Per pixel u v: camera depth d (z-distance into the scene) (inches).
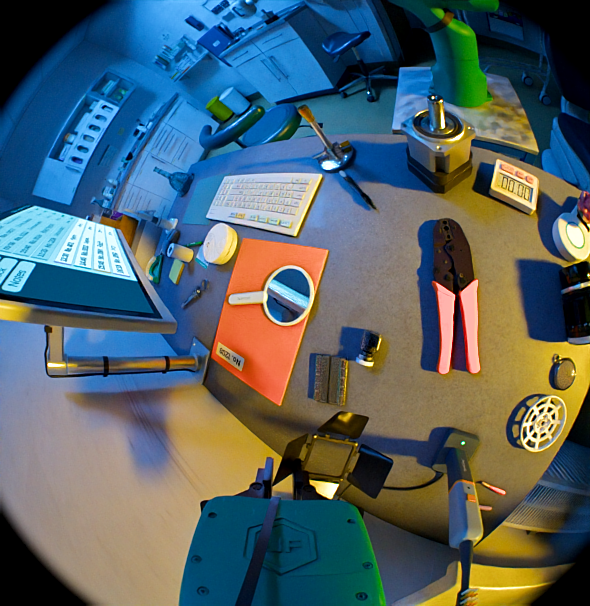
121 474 7.22
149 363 15.95
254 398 17.18
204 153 88.03
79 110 31.16
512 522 6.63
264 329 16.99
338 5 19.29
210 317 21.12
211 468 11.51
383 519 10.56
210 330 20.92
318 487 7.07
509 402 8.30
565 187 6.18
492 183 8.98
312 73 44.34
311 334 15.14
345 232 14.62
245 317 18.18
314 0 18.16
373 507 11.14
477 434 8.97
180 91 68.55
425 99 13.79
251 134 34.31
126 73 37.65
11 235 3.09
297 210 16.30
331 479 7.21
